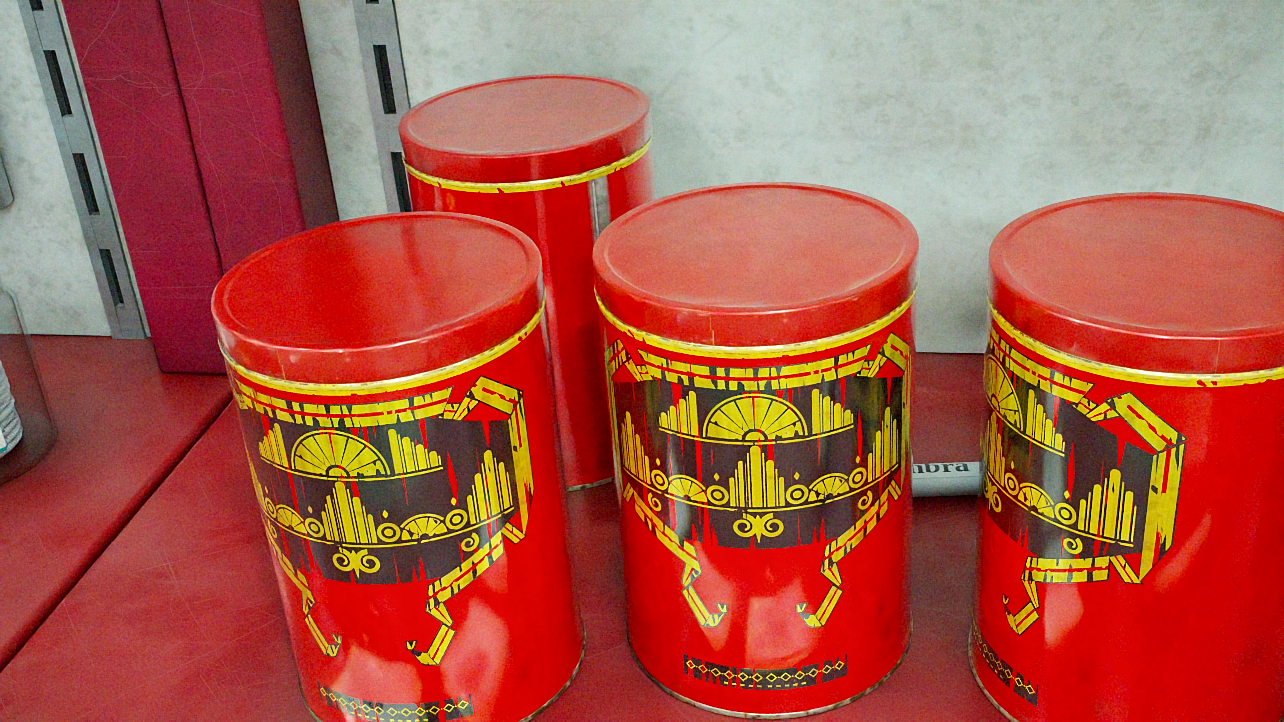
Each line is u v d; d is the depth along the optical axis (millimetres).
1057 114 597
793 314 388
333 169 668
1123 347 365
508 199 519
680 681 462
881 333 405
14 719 481
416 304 408
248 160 630
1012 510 416
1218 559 389
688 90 619
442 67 634
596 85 579
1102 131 597
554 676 467
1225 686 412
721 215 450
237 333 398
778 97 614
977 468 550
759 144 626
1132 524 388
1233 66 575
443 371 394
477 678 444
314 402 394
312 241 455
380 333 393
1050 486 398
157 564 555
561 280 536
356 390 390
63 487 610
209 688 488
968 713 451
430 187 532
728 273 412
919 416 612
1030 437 398
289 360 390
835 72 604
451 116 557
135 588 542
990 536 433
